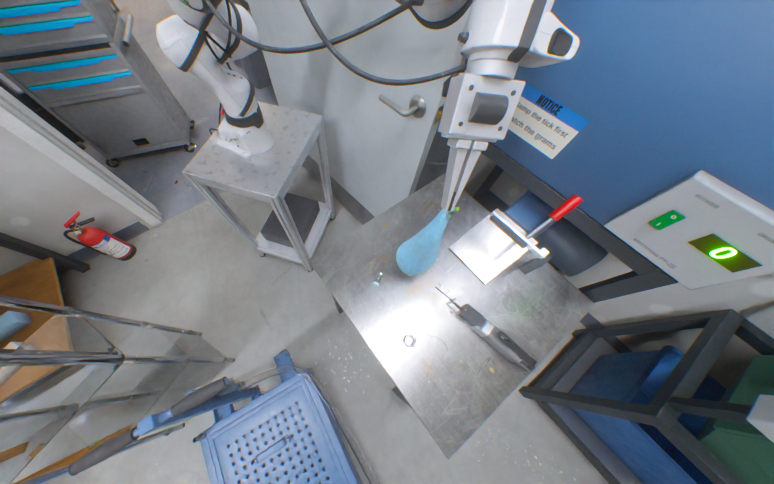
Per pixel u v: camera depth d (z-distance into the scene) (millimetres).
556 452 1165
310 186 1844
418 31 601
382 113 872
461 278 695
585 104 470
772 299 783
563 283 690
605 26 398
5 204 1140
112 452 534
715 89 348
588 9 403
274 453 1018
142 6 3046
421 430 1200
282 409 1084
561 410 1129
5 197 1122
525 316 650
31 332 1182
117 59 1379
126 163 1936
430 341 623
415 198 815
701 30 333
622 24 384
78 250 1499
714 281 439
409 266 577
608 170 495
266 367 1316
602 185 517
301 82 1164
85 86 1442
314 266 709
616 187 500
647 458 908
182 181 1860
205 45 611
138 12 2981
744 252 392
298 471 993
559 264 924
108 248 1444
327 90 1042
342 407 1239
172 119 1740
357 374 1304
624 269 1087
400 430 1199
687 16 336
